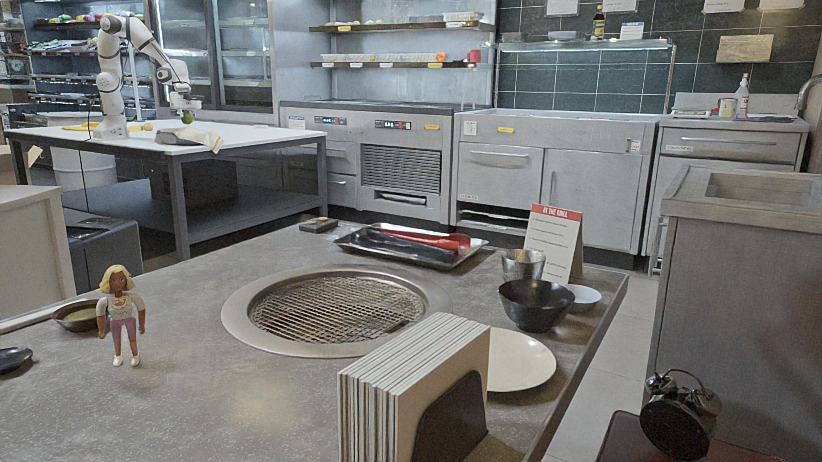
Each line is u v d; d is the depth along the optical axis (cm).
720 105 304.8
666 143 296.2
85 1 625.8
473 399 54.6
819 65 305.0
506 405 64.5
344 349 76.4
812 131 284.4
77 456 55.6
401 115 375.1
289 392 66.5
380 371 47.4
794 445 120.2
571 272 106.2
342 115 400.2
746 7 336.5
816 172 238.7
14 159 374.3
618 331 248.6
